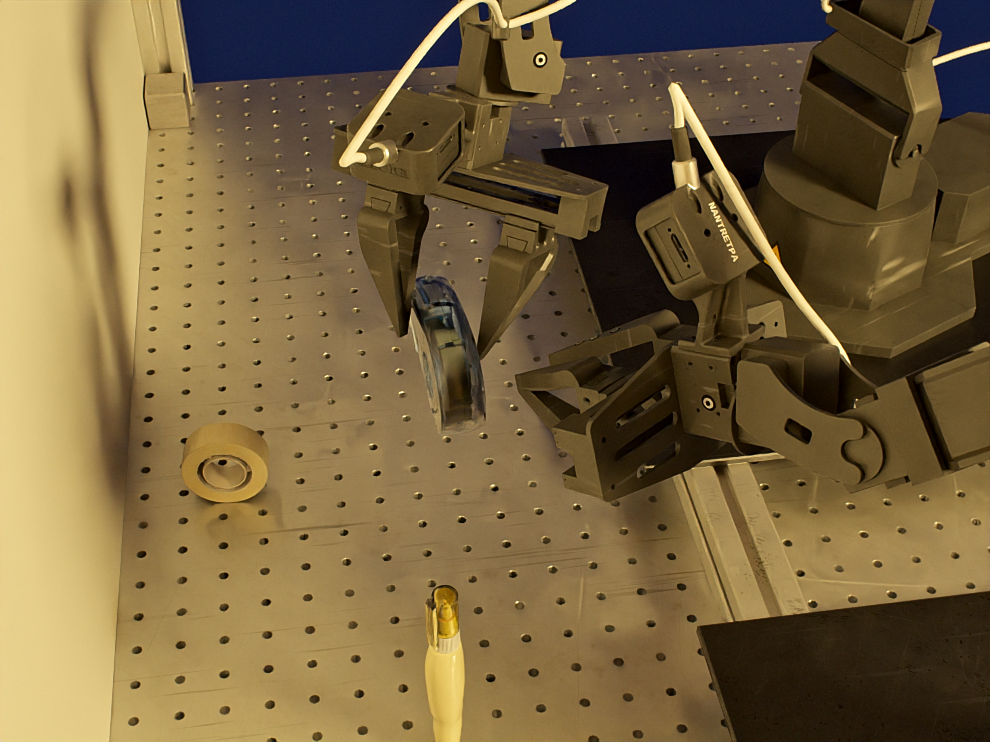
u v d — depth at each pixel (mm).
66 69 853
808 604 865
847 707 749
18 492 618
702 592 867
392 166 651
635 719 796
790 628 788
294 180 1208
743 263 614
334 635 839
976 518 916
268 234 1147
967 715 746
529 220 731
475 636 840
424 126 655
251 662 824
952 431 524
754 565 840
